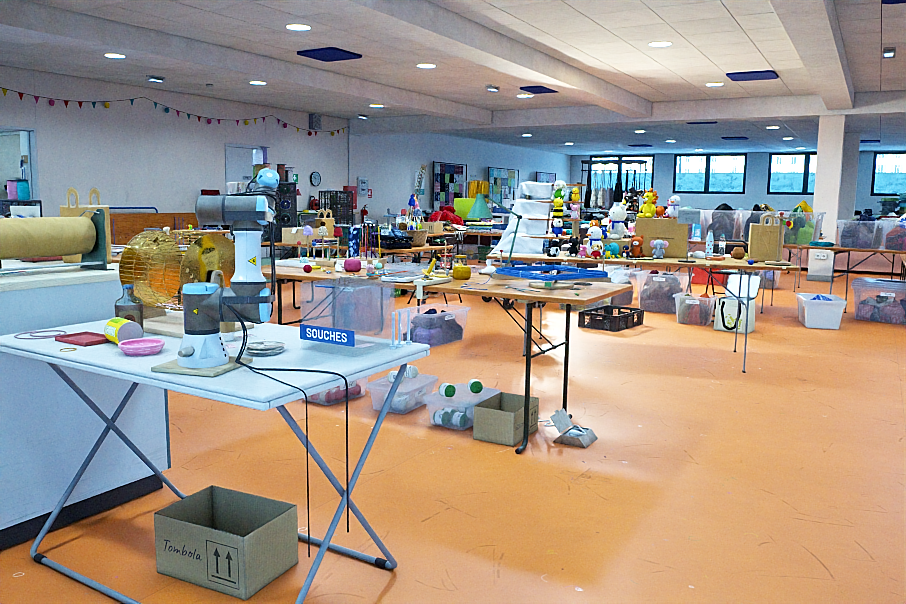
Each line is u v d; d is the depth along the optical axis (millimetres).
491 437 3555
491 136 19511
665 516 2739
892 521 2700
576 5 6326
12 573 2239
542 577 2283
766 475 3162
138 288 2448
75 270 2692
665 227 5555
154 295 2328
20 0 6237
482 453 3407
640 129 16982
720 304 6764
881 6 6168
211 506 2475
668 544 2512
